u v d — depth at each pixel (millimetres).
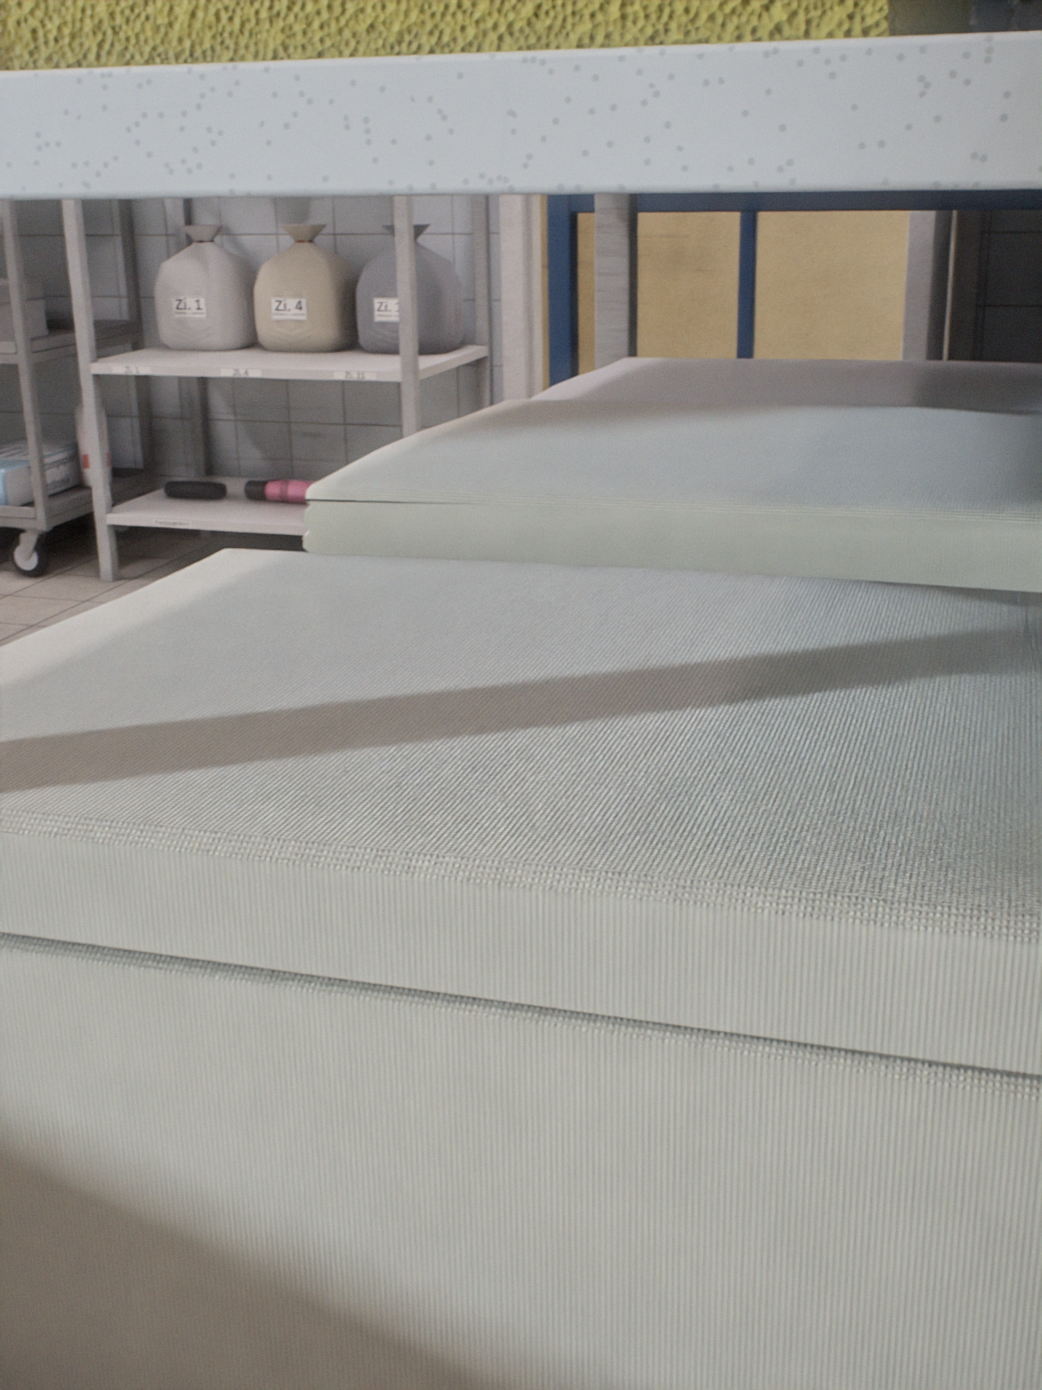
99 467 3631
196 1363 446
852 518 660
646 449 807
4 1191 448
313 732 463
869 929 346
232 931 395
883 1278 369
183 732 463
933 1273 364
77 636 556
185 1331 443
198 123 276
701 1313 388
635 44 326
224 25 351
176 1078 416
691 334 4845
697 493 699
